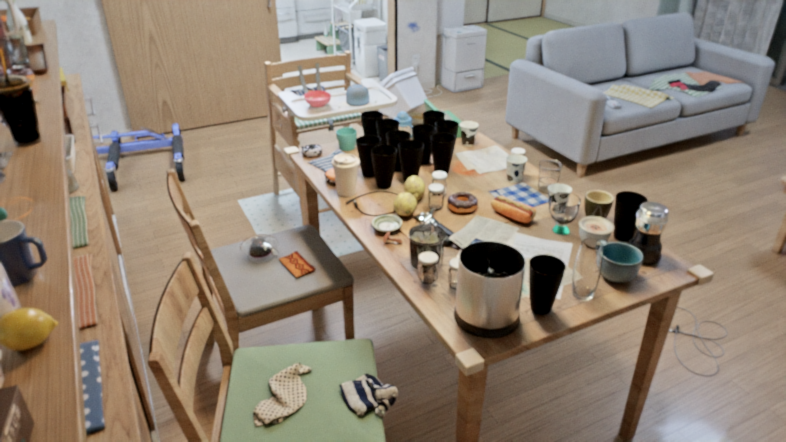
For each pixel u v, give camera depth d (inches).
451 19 201.60
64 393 32.40
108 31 155.67
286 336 99.00
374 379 67.06
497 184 85.39
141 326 101.29
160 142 159.72
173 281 60.75
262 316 80.32
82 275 57.21
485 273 60.89
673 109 148.63
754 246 121.32
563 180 146.66
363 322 101.91
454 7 200.04
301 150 93.94
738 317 102.57
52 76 80.37
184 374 58.35
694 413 84.86
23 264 40.39
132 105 164.92
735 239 123.58
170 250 121.05
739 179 146.68
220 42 167.63
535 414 84.84
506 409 85.63
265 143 166.71
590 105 135.99
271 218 131.55
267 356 70.72
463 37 193.81
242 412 63.57
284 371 67.33
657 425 83.09
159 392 88.68
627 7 252.75
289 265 85.83
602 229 70.53
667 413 84.88
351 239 124.11
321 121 120.91
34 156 58.53
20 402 28.90
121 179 148.22
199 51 166.24
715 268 114.87
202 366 93.20
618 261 67.38
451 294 63.76
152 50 160.79
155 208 135.74
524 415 84.69
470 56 198.30
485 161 91.53
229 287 82.41
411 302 63.18
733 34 212.61
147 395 80.74
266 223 129.75
